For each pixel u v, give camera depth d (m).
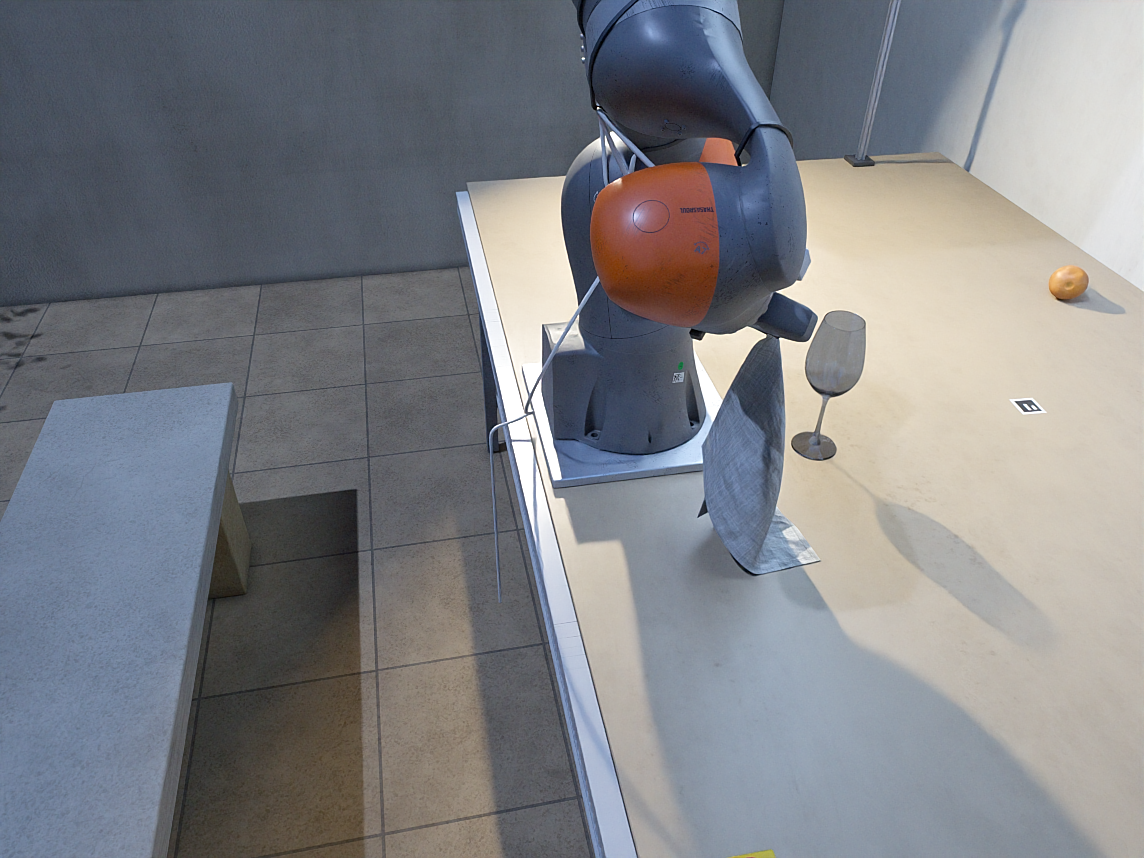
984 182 2.260
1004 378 1.492
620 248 0.652
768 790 0.891
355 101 3.143
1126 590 1.111
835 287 1.745
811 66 3.091
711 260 0.647
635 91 0.718
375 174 3.320
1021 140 2.110
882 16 2.624
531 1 3.057
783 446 1.061
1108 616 1.077
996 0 2.138
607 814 0.873
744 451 1.061
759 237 0.643
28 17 2.783
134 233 3.272
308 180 3.282
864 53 2.745
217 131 3.110
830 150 3.028
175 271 3.394
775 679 0.999
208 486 1.847
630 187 0.659
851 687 0.991
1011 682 0.999
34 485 1.845
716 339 1.585
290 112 3.121
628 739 0.936
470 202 2.071
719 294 0.666
